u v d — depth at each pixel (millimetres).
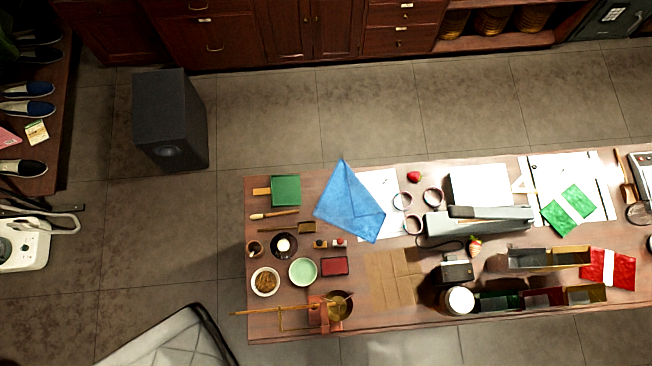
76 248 2237
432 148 2441
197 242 2255
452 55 2638
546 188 1464
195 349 1873
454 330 2134
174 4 1983
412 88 2562
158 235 2264
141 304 2153
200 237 2264
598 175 1479
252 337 1306
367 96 2541
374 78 2580
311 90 2549
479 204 1391
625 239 1416
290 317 1326
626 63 2636
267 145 2434
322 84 2562
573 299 1346
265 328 1315
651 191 1419
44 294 2162
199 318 1966
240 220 2295
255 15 2104
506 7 2446
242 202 2327
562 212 1425
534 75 2601
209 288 2182
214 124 2471
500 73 2602
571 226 1410
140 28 2242
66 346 2087
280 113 2498
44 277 2189
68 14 2100
